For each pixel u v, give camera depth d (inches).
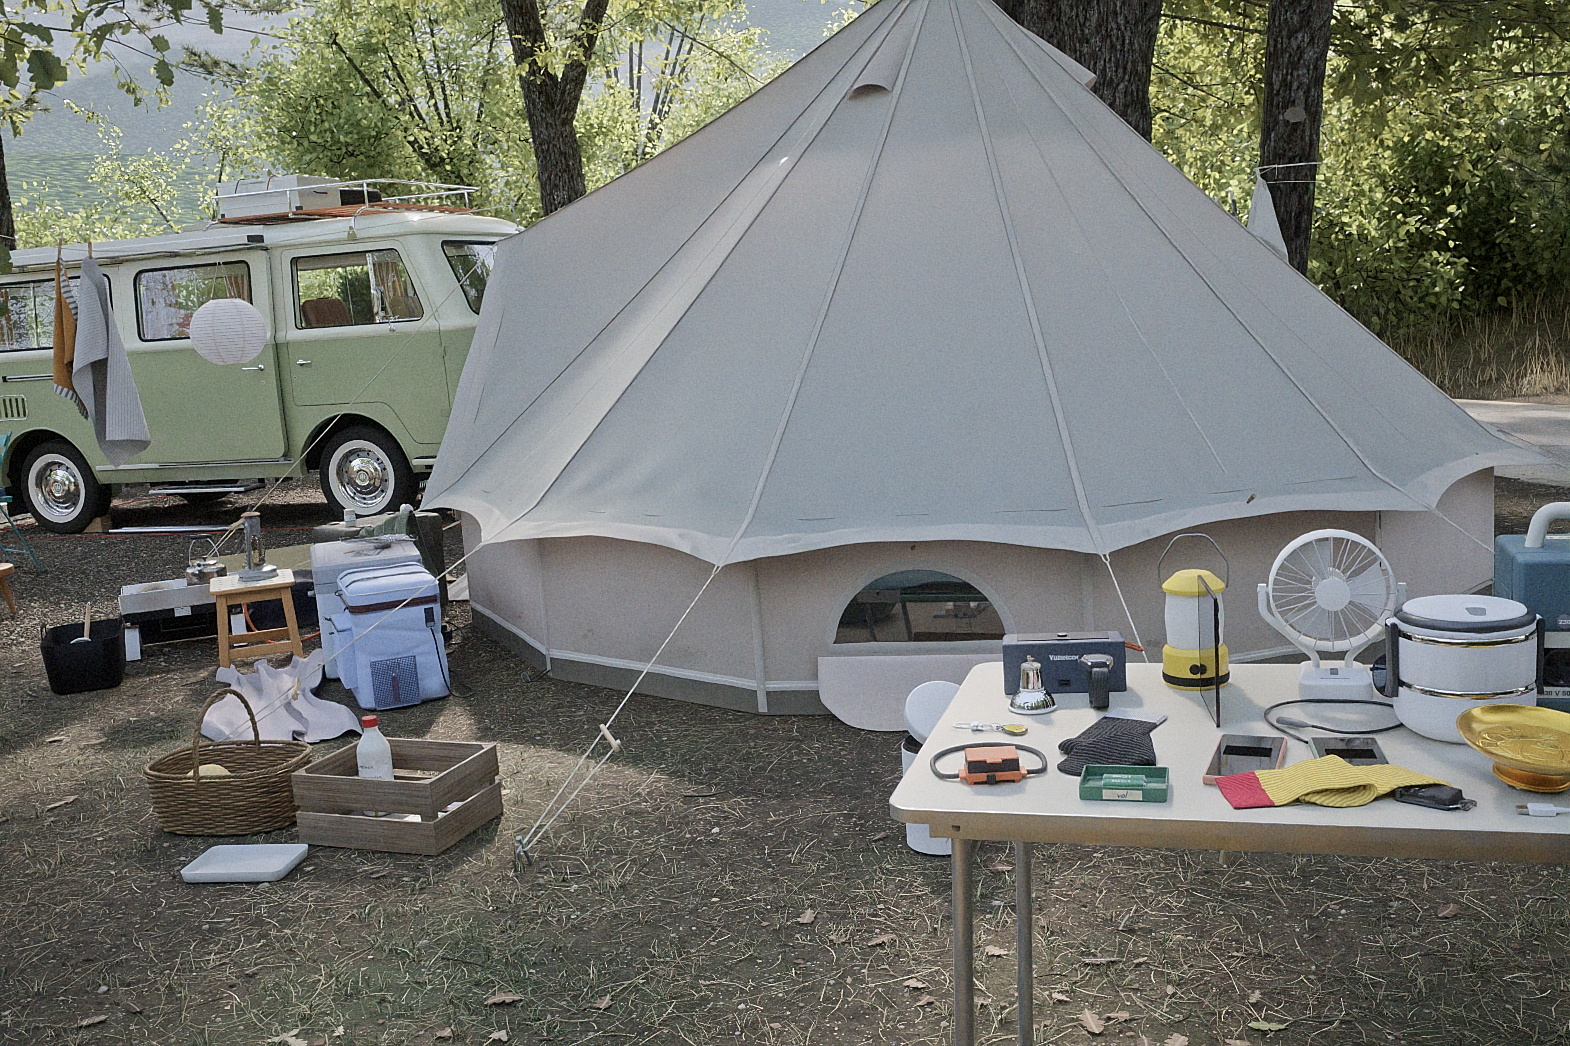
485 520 201.04
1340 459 171.84
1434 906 109.40
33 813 154.93
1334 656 172.57
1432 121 385.68
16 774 169.65
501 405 235.56
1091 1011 97.54
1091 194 198.38
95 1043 102.66
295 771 139.28
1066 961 104.92
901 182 199.72
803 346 185.05
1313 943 104.88
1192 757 64.03
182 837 144.22
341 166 621.50
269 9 843.10
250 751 152.92
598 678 190.55
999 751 63.08
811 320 187.94
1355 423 179.46
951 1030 96.33
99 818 151.75
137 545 356.63
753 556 162.46
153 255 361.12
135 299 361.72
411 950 114.53
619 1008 102.65
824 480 170.47
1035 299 181.85
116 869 136.59
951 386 175.78
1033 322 178.69
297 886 129.34
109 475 376.02
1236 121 424.31
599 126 710.89
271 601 238.32
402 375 344.74
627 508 182.24
